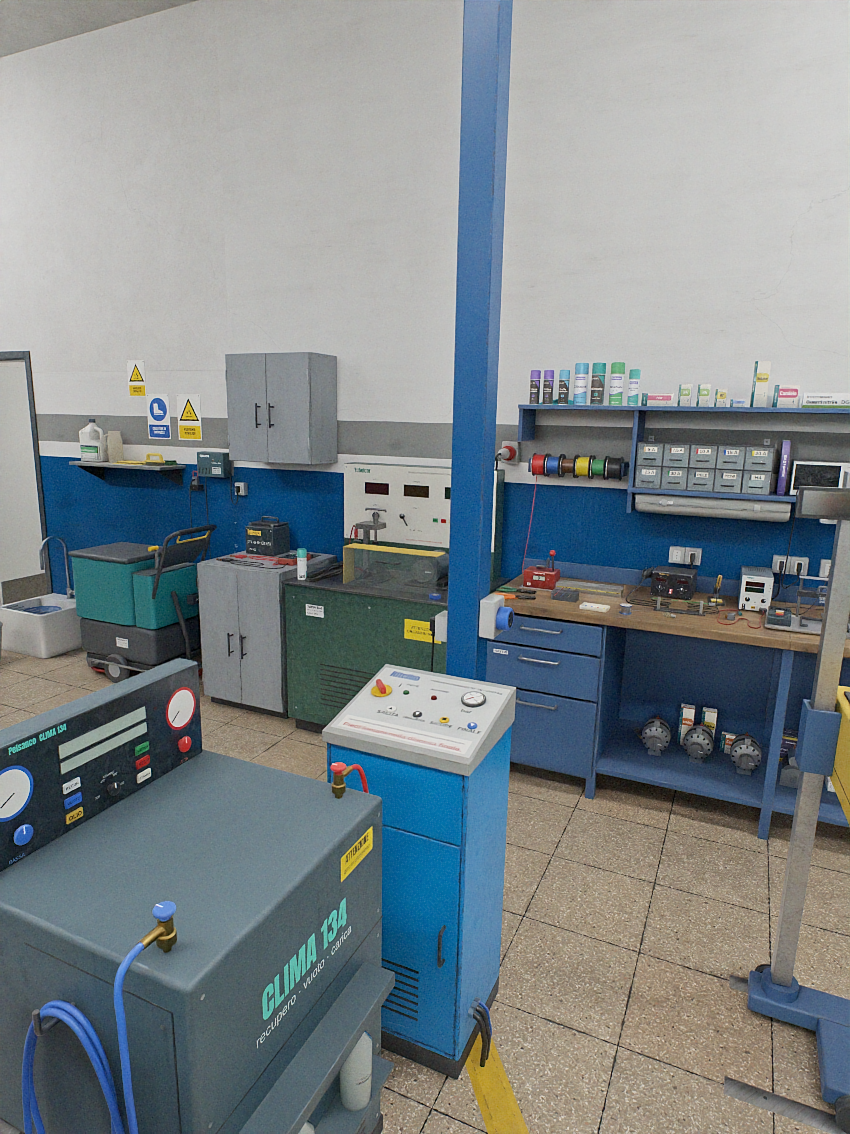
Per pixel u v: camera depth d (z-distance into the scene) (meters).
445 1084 1.881
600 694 3.192
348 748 1.833
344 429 4.241
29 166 4.891
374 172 3.863
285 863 1.217
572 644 3.182
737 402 3.129
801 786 1.950
